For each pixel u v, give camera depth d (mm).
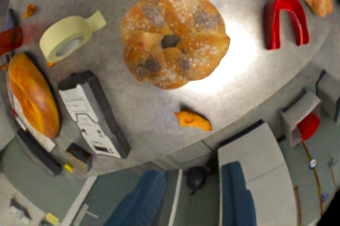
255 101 114
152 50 97
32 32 145
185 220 1125
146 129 175
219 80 117
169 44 113
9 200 260
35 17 129
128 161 238
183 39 91
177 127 160
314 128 481
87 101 145
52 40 82
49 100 175
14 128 511
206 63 90
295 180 479
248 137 948
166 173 1715
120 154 186
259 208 401
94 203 895
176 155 1528
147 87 142
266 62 92
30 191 458
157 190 60
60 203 573
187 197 1415
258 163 685
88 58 143
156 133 174
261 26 78
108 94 162
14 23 133
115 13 109
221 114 134
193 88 129
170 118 155
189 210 1258
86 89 138
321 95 479
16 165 487
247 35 87
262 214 344
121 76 144
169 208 1185
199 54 85
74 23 89
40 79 165
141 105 157
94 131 174
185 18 76
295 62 76
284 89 770
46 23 131
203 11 73
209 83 121
